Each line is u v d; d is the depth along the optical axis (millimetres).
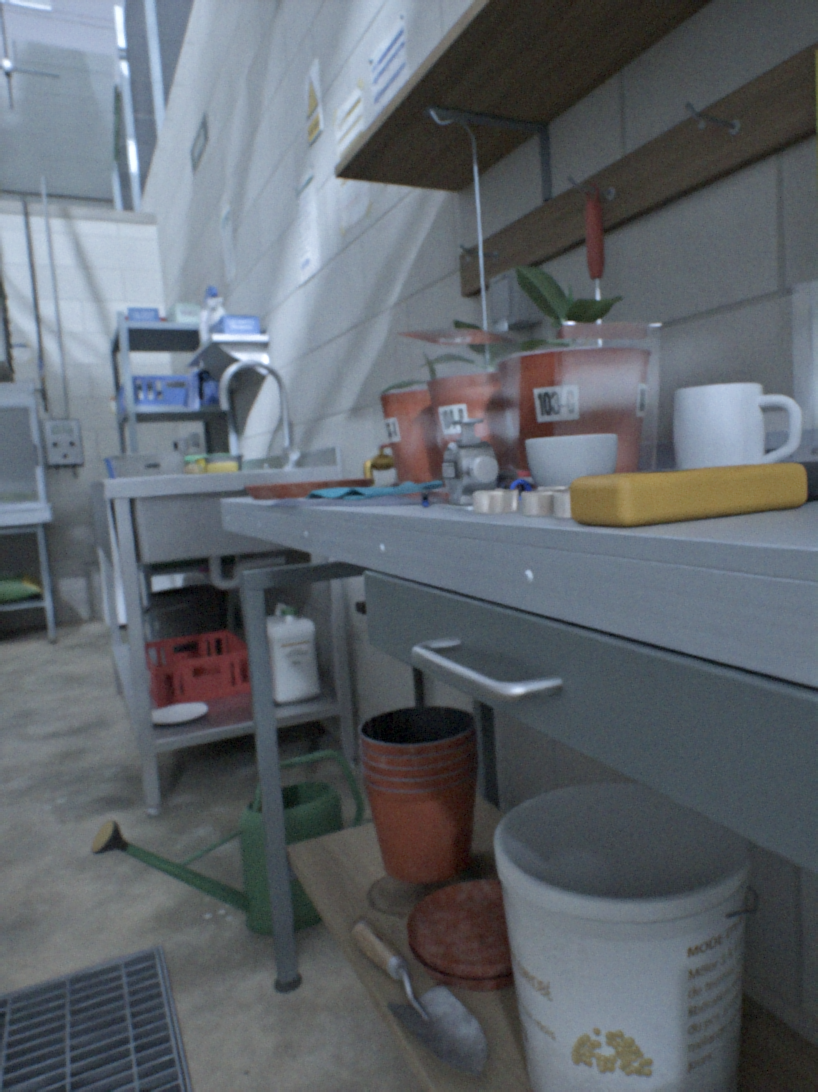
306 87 2188
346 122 1951
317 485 1140
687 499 392
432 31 1503
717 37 893
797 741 278
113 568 2028
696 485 394
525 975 751
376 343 1920
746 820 304
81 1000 1360
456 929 1047
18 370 4919
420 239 1641
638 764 361
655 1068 696
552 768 1377
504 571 464
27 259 4909
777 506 423
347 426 2175
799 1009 928
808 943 906
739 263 897
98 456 5152
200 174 3707
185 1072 1166
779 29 820
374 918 1119
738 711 302
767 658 292
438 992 938
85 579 5156
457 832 1207
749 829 303
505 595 466
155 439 5306
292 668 2321
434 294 1608
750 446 678
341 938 1076
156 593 2984
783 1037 847
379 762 1183
